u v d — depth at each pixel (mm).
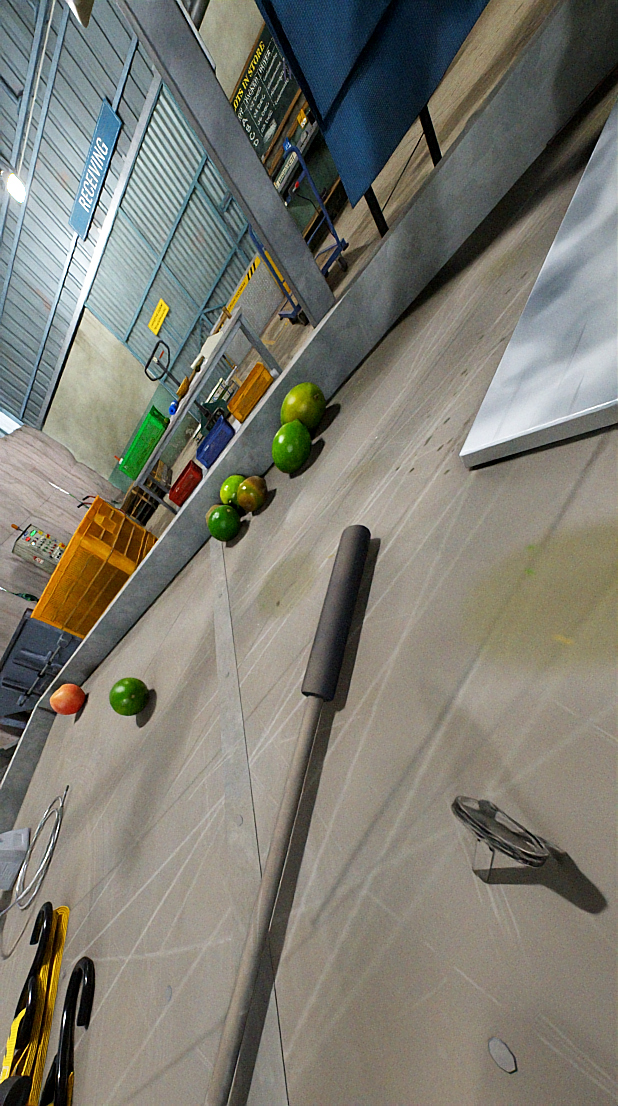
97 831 411
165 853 282
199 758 304
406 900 138
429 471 234
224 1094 149
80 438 6600
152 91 3809
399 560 220
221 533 456
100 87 3893
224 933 201
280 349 3720
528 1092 96
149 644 580
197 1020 190
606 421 152
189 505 533
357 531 238
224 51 3706
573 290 187
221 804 254
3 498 4603
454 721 153
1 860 579
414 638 187
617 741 112
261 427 452
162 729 391
